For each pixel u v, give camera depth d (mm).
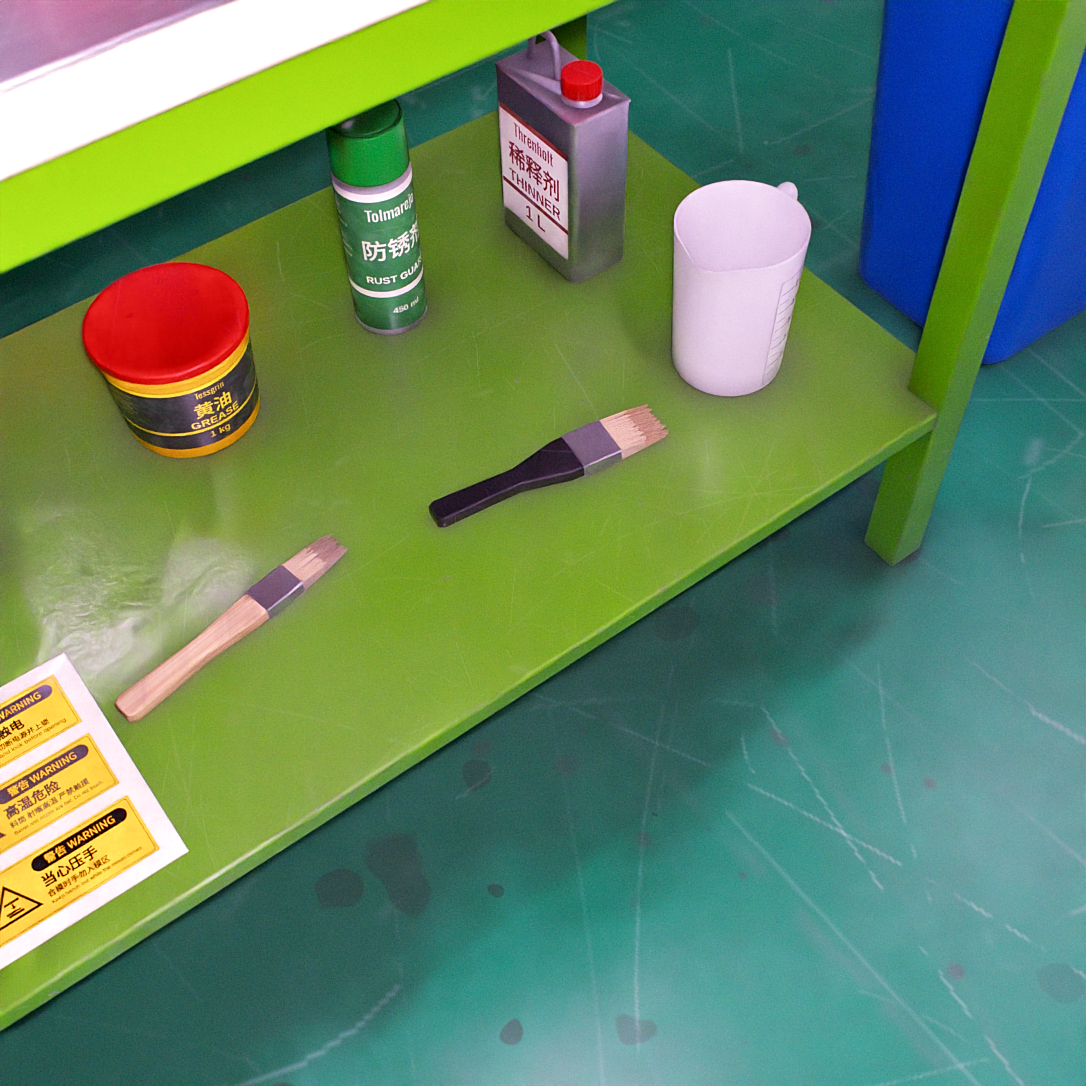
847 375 1182
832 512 1374
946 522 1364
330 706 993
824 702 1244
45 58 458
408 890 1142
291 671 1012
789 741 1220
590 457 1113
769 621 1297
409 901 1136
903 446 1155
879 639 1283
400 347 1211
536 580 1057
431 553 1074
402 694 998
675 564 1064
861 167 1699
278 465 1131
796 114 1766
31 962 882
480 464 1128
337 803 952
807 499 1104
